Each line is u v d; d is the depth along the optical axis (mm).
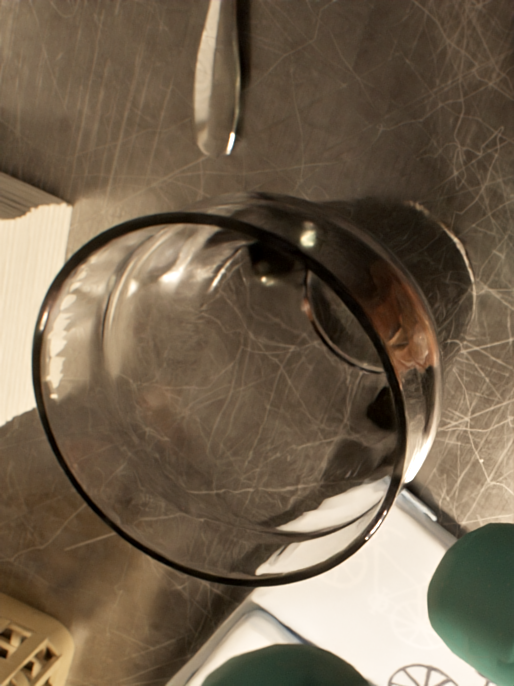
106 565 398
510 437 337
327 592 370
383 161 297
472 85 282
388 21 277
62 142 311
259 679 96
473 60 278
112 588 403
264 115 296
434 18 275
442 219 303
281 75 289
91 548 394
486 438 339
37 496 386
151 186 313
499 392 329
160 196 315
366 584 365
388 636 379
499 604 125
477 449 341
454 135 290
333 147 297
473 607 128
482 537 134
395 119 290
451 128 289
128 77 297
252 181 307
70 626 419
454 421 337
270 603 379
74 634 421
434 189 299
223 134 298
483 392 330
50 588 409
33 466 379
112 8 288
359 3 276
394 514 346
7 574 410
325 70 287
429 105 286
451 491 352
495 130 287
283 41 284
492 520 355
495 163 292
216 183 309
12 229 293
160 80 296
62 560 400
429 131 290
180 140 304
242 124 299
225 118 294
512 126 285
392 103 288
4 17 295
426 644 378
